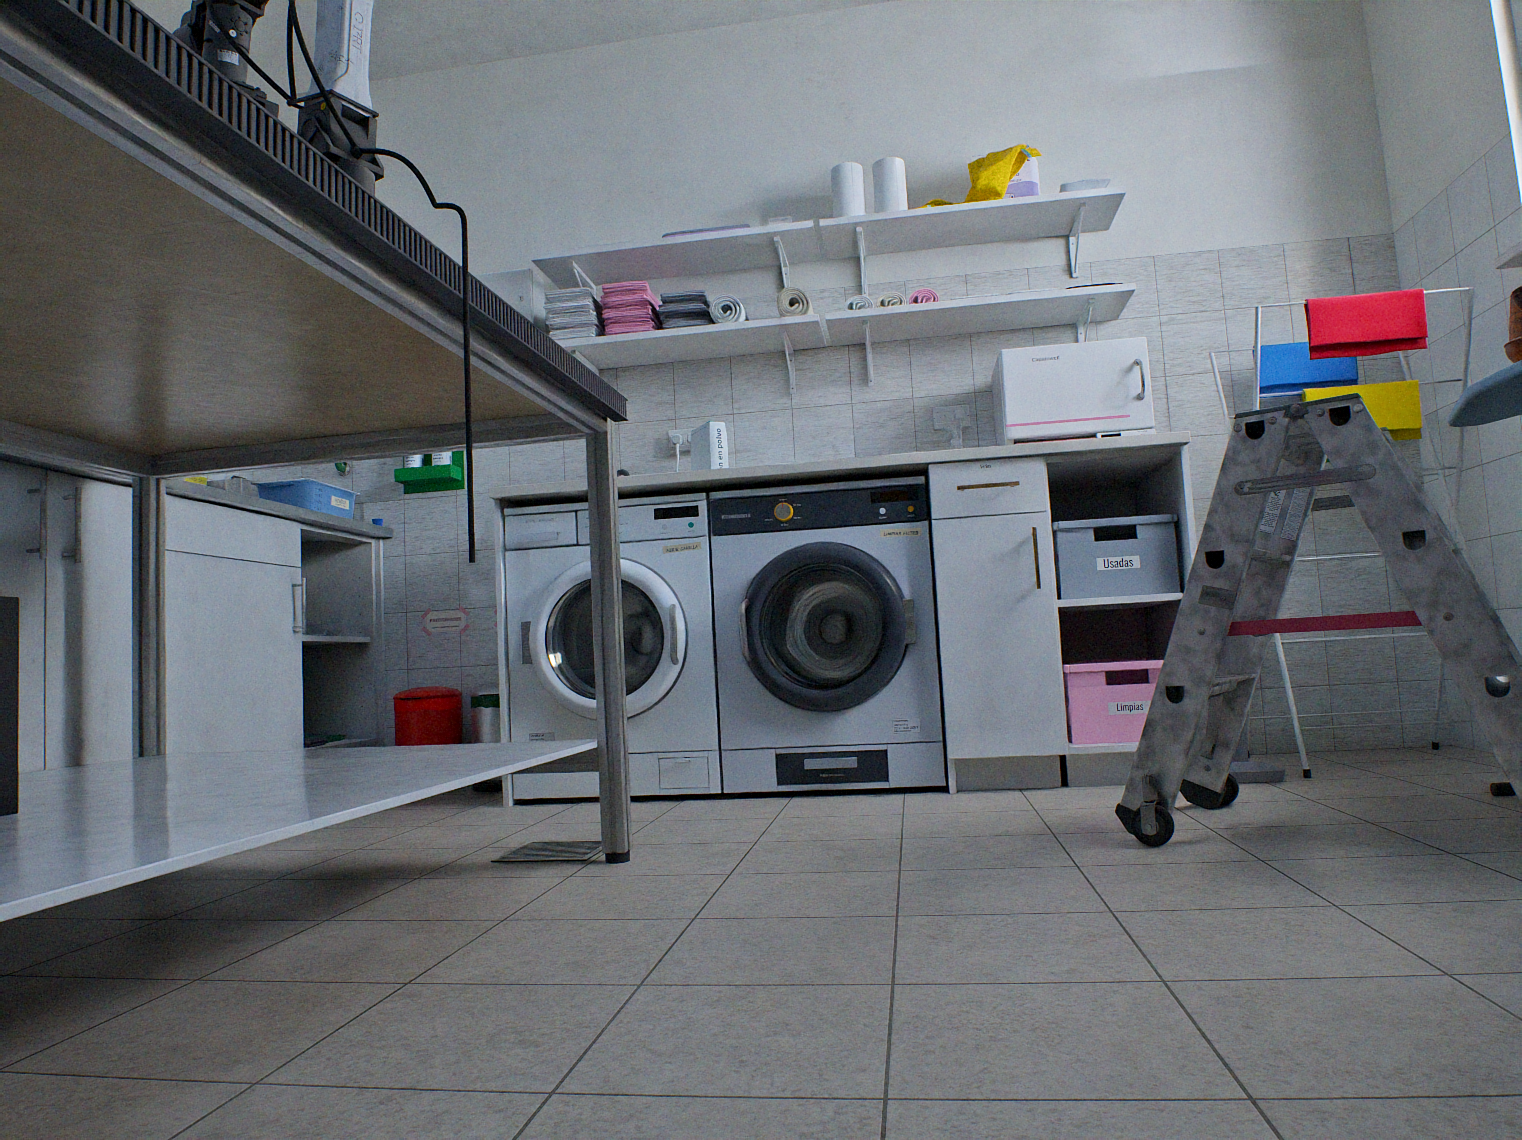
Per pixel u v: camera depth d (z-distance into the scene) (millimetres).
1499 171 2516
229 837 957
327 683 3493
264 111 905
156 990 1244
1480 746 2796
